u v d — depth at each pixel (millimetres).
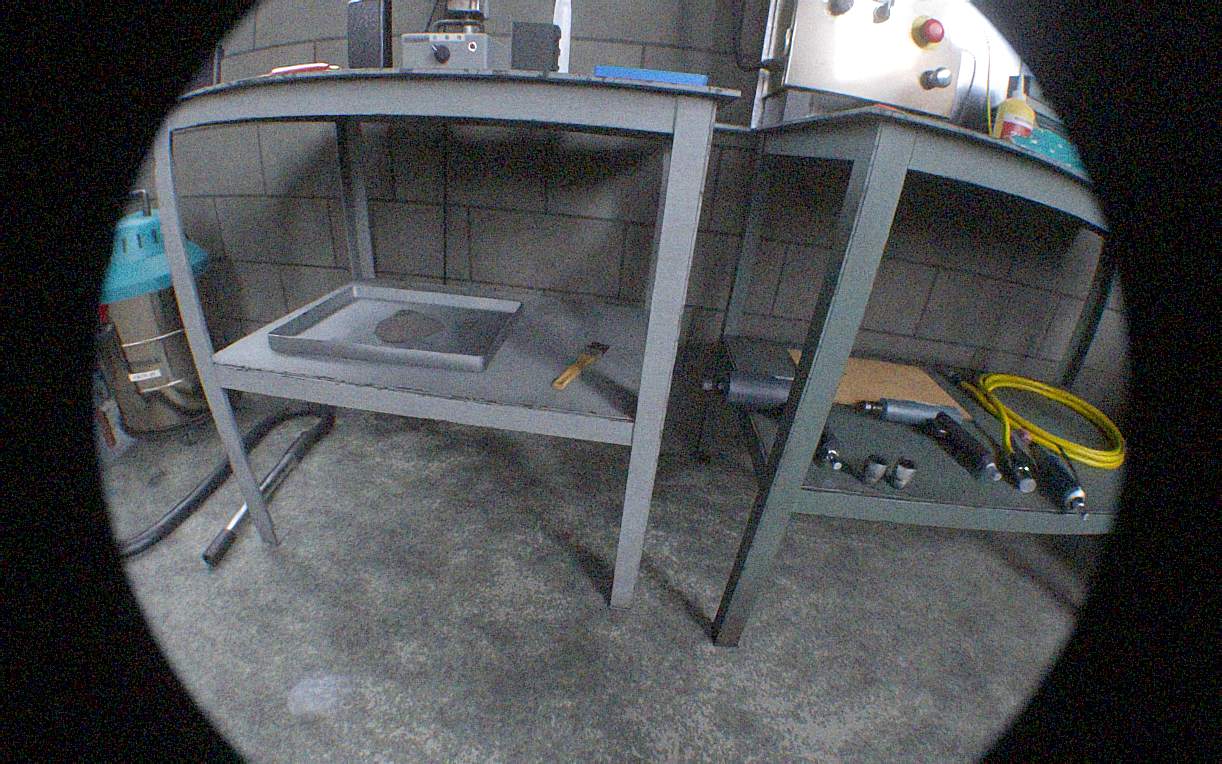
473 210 1152
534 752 611
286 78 454
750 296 1190
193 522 880
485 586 858
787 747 639
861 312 493
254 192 1168
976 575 963
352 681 663
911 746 631
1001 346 1178
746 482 1210
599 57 966
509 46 968
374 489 1052
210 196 1180
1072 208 412
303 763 538
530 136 1058
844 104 791
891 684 732
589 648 768
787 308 1196
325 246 1229
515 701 675
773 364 982
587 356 811
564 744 626
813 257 1128
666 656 767
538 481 1138
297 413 1256
